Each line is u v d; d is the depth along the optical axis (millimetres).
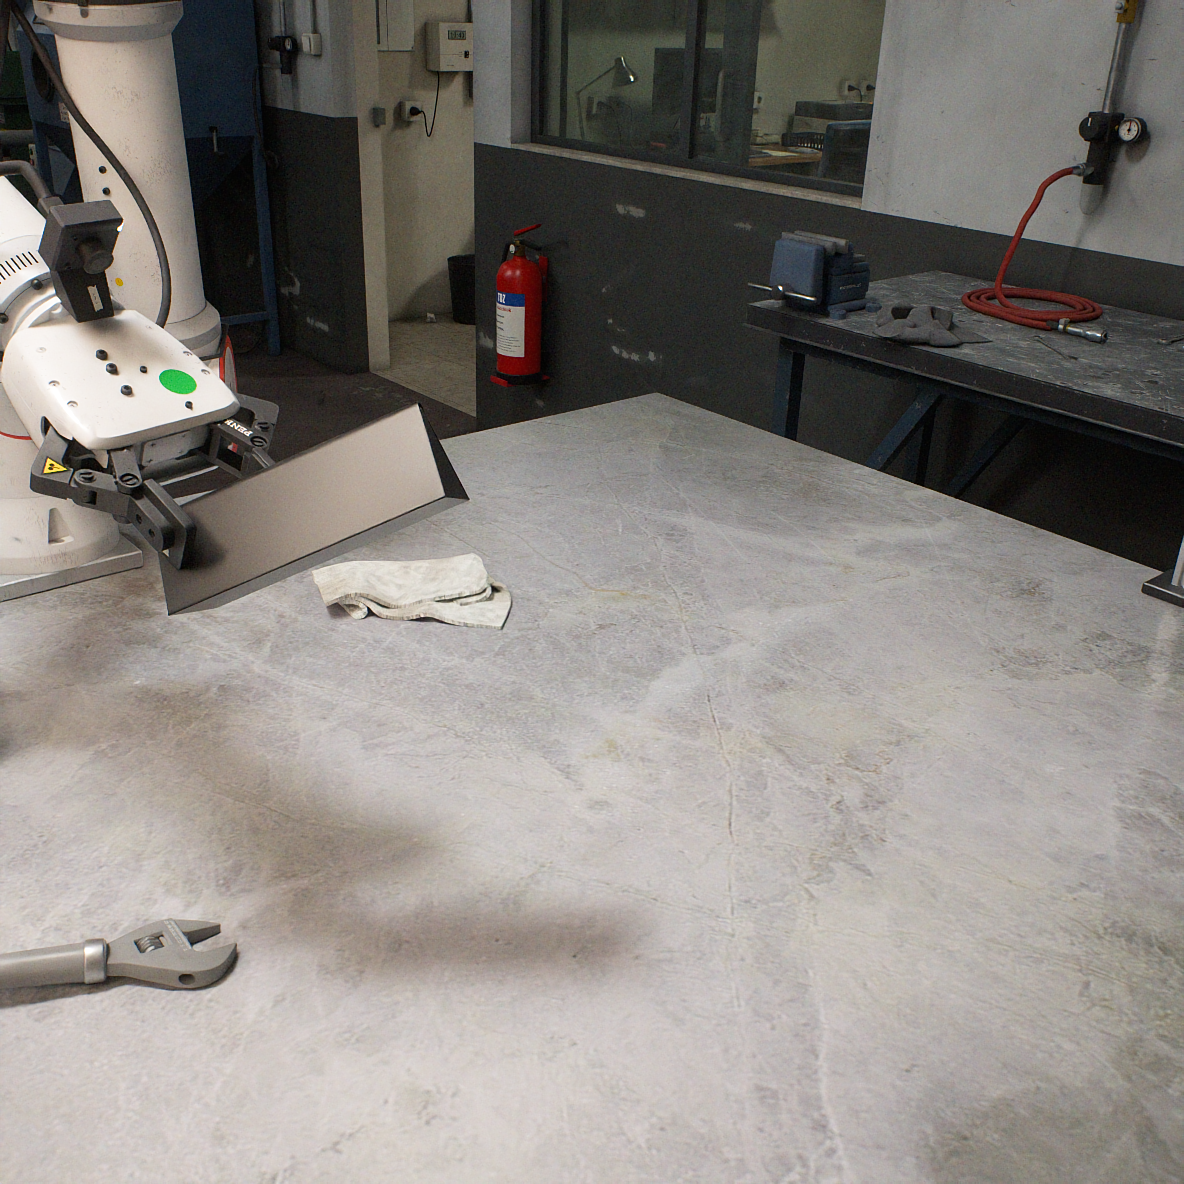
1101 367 2107
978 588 1270
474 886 820
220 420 702
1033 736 1013
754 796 923
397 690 1046
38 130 5209
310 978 739
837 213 3039
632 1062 688
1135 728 1030
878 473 1574
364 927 780
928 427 2892
